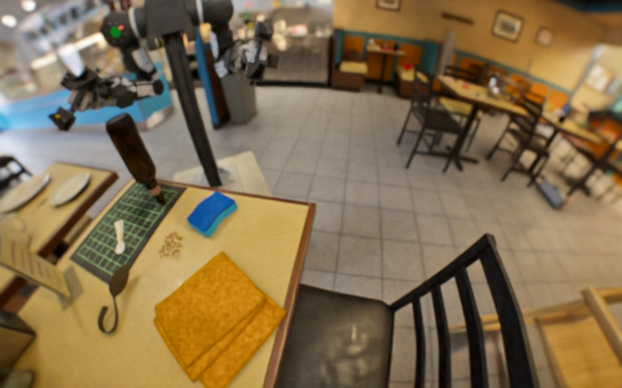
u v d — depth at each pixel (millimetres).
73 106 293
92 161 1882
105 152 2025
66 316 227
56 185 492
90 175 537
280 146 2029
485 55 2894
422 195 1574
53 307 230
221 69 644
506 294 227
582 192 1669
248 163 1040
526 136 1562
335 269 1129
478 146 2250
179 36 473
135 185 500
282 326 286
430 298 983
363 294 1021
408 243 1252
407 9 2755
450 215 1421
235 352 244
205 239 394
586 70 2279
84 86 284
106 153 2005
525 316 445
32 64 1765
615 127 1854
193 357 224
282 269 358
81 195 463
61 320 219
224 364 229
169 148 2028
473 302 290
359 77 3156
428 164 1889
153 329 253
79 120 2457
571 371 291
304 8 3040
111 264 320
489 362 689
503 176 1727
